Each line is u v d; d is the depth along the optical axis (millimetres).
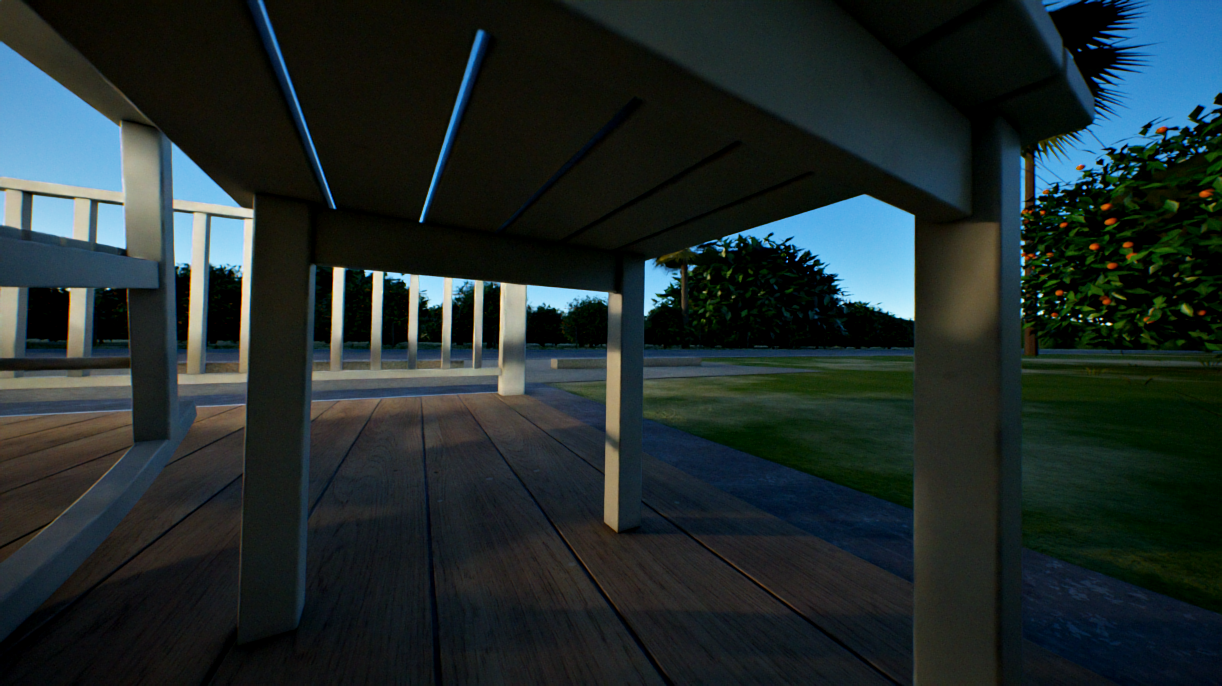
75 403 1365
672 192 287
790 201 303
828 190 281
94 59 156
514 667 273
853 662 281
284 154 235
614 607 340
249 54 153
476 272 390
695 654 286
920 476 207
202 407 1298
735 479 665
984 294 187
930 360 205
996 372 183
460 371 1601
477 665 275
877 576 386
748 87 102
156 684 257
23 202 1079
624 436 472
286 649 287
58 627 307
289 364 304
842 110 127
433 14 133
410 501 554
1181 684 268
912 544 453
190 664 273
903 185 154
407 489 599
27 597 311
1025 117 189
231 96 179
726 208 321
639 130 204
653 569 394
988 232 186
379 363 1474
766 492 608
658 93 99
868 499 584
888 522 509
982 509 185
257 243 295
